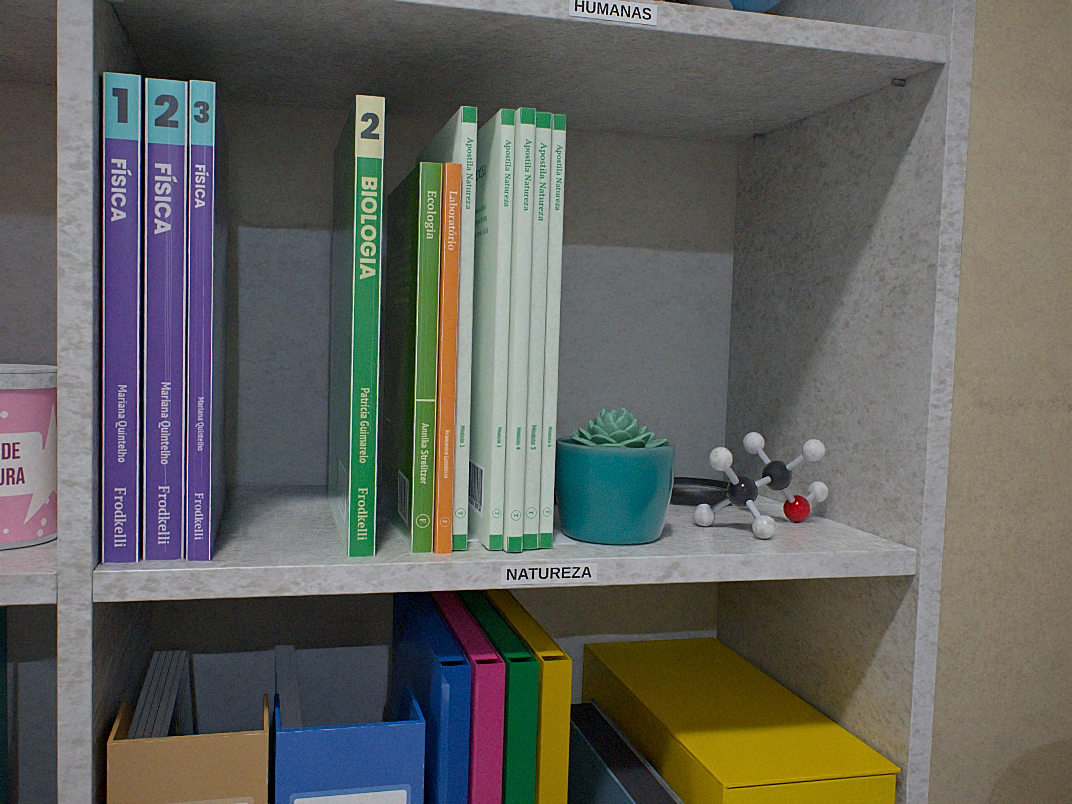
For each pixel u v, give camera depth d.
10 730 0.843
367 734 0.619
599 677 0.917
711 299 0.971
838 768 0.697
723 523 0.767
